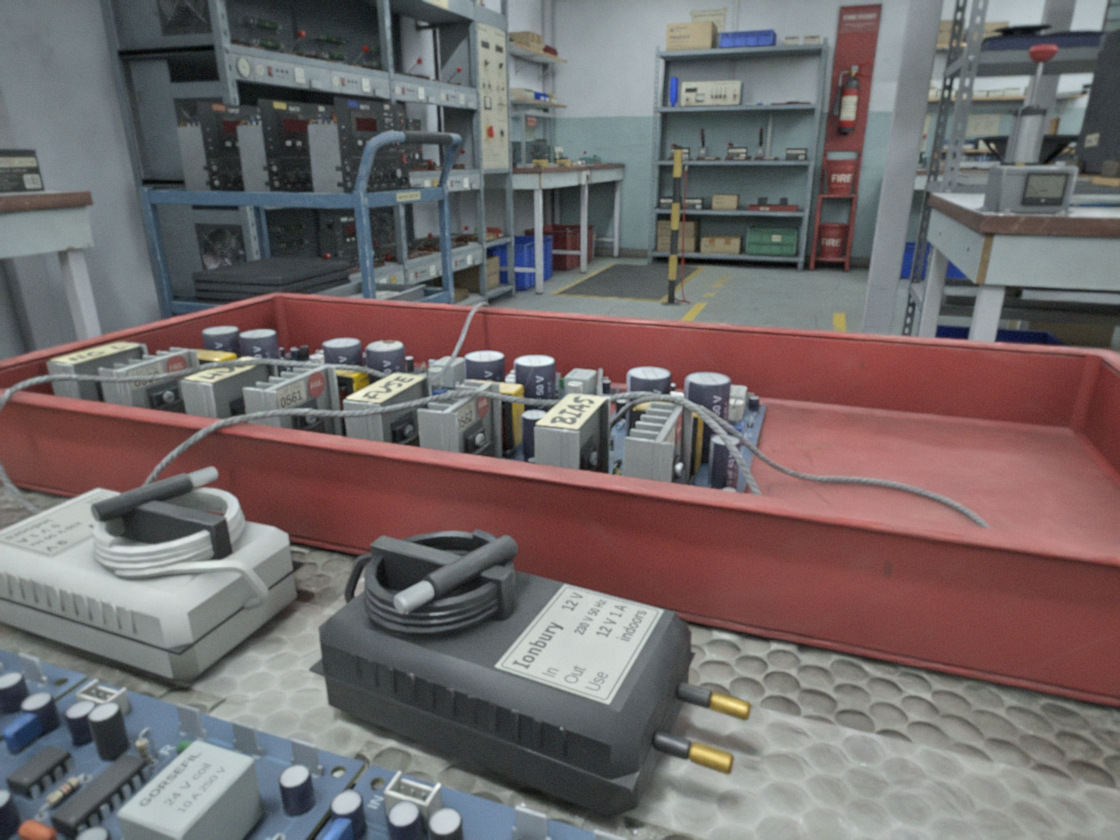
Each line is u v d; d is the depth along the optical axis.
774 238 6.010
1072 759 0.193
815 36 5.542
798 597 0.228
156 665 0.213
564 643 0.185
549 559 0.255
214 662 0.224
